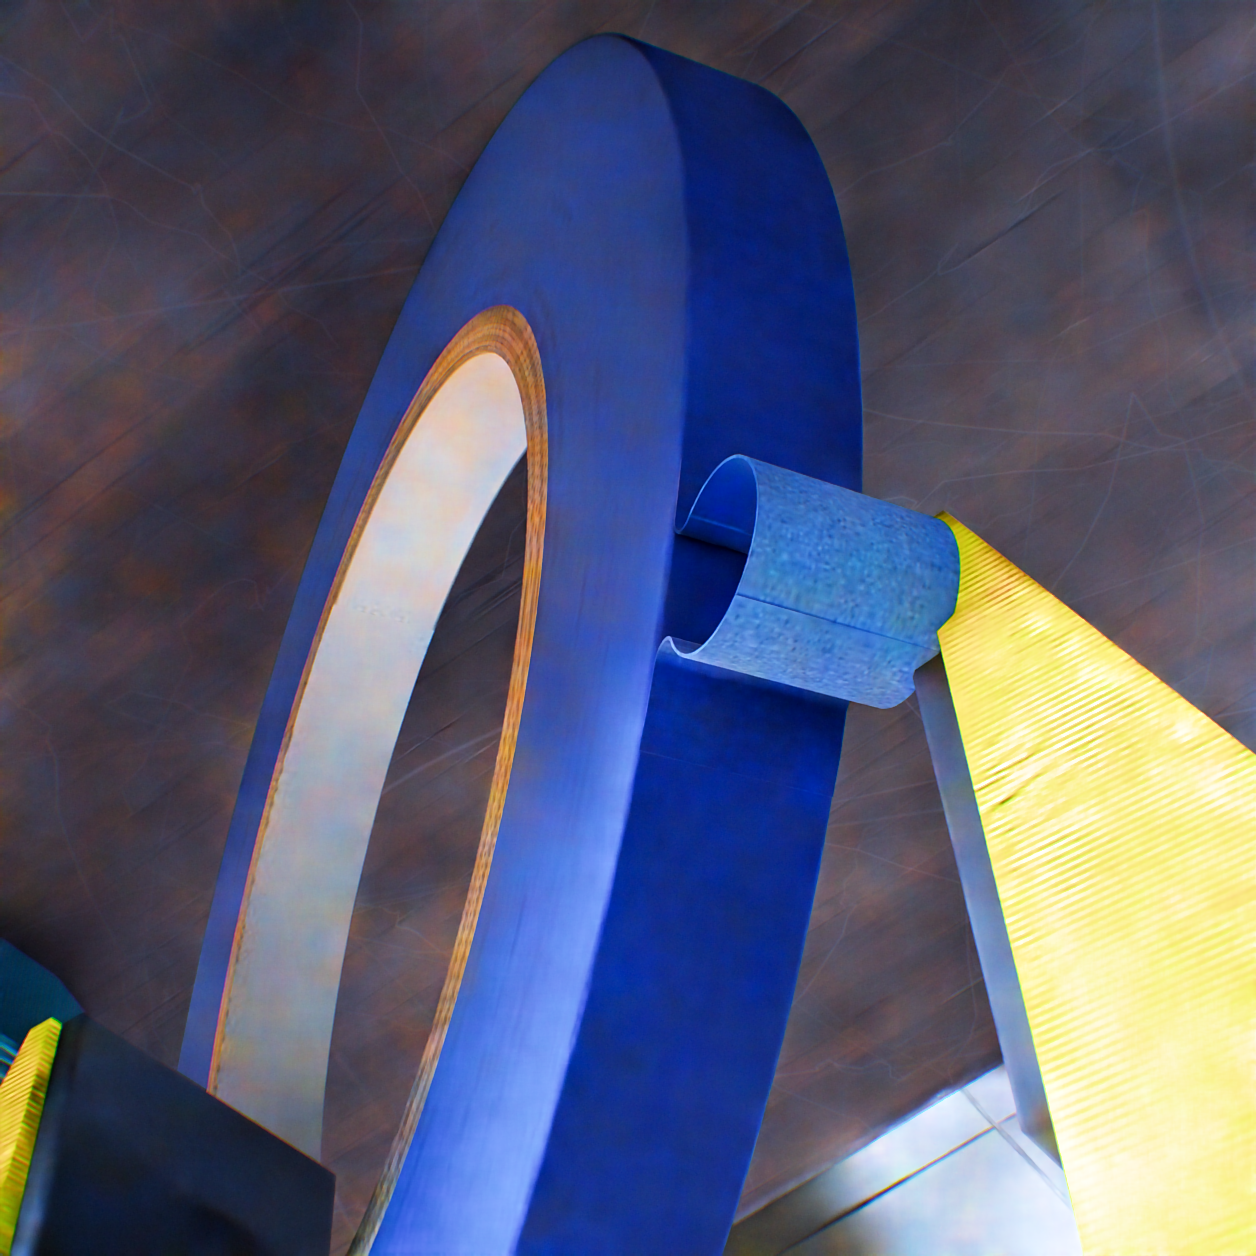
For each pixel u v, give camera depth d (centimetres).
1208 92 18.6
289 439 19.1
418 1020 23.3
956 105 18.3
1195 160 18.9
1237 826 6.4
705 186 10.2
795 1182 25.9
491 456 16.3
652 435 9.5
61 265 17.8
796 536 7.9
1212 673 22.3
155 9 16.8
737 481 8.5
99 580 19.6
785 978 8.6
